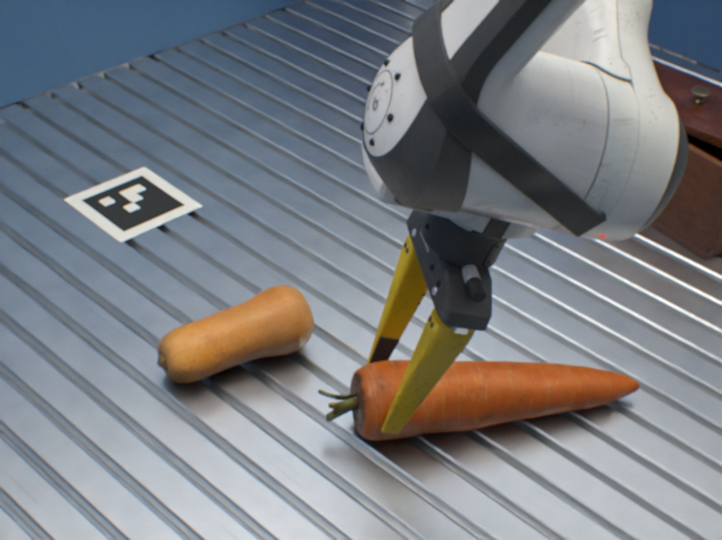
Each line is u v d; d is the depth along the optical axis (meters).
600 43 0.624
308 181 1.178
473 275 0.749
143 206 1.123
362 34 1.480
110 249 1.062
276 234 1.106
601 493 0.844
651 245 1.122
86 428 0.870
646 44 0.641
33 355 0.935
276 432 0.884
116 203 1.125
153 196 1.139
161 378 0.921
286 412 0.896
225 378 0.925
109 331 0.965
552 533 0.815
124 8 1.336
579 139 0.585
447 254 0.757
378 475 0.847
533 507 0.829
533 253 1.094
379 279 1.046
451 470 0.871
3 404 0.887
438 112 0.556
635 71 0.618
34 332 0.959
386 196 0.706
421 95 0.566
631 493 0.850
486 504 0.829
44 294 1.002
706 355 0.986
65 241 1.068
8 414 0.878
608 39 0.624
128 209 1.118
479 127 0.554
